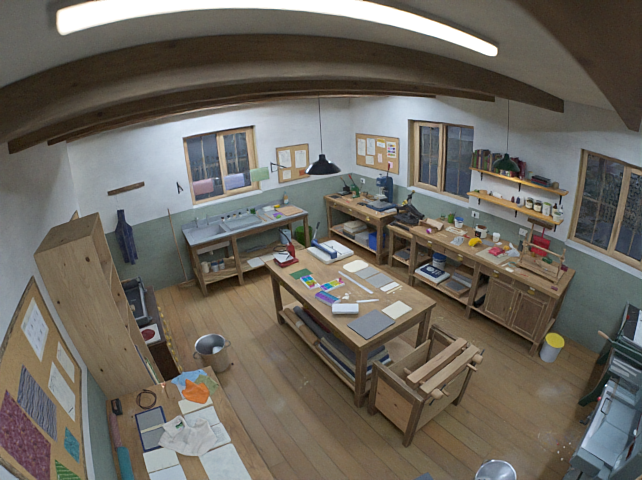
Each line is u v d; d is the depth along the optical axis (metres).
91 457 1.022
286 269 3.404
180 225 4.639
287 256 3.499
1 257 0.866
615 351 1.714
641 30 0.102
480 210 3.902
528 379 2.623
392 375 2.172
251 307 4.276
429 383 1.982
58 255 1.361
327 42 0.928
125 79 0.650
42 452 0.627
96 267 1.524
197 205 4.784
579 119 2.313
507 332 3.352
